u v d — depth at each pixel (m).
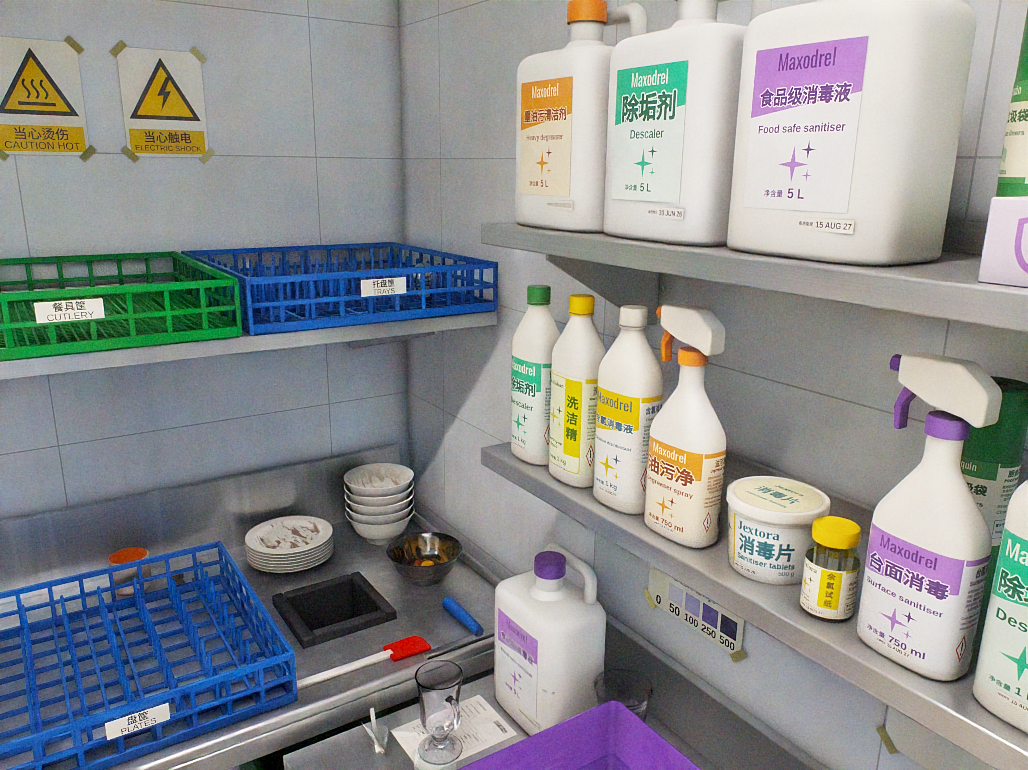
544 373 1.181
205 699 1.389
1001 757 0.648
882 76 0.681
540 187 1.102
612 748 1.229
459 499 1.965
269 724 1.305
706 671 1.309
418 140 1.884
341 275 1.414
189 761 1.244
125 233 1.667
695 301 1.215
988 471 0.796
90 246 1.637
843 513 1.031
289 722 1.325
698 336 0.917
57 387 1.663
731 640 1.246
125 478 1.780
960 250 0.861
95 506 1.738
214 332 1.315
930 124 0.701
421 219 1.927
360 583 1.742
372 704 1.411
